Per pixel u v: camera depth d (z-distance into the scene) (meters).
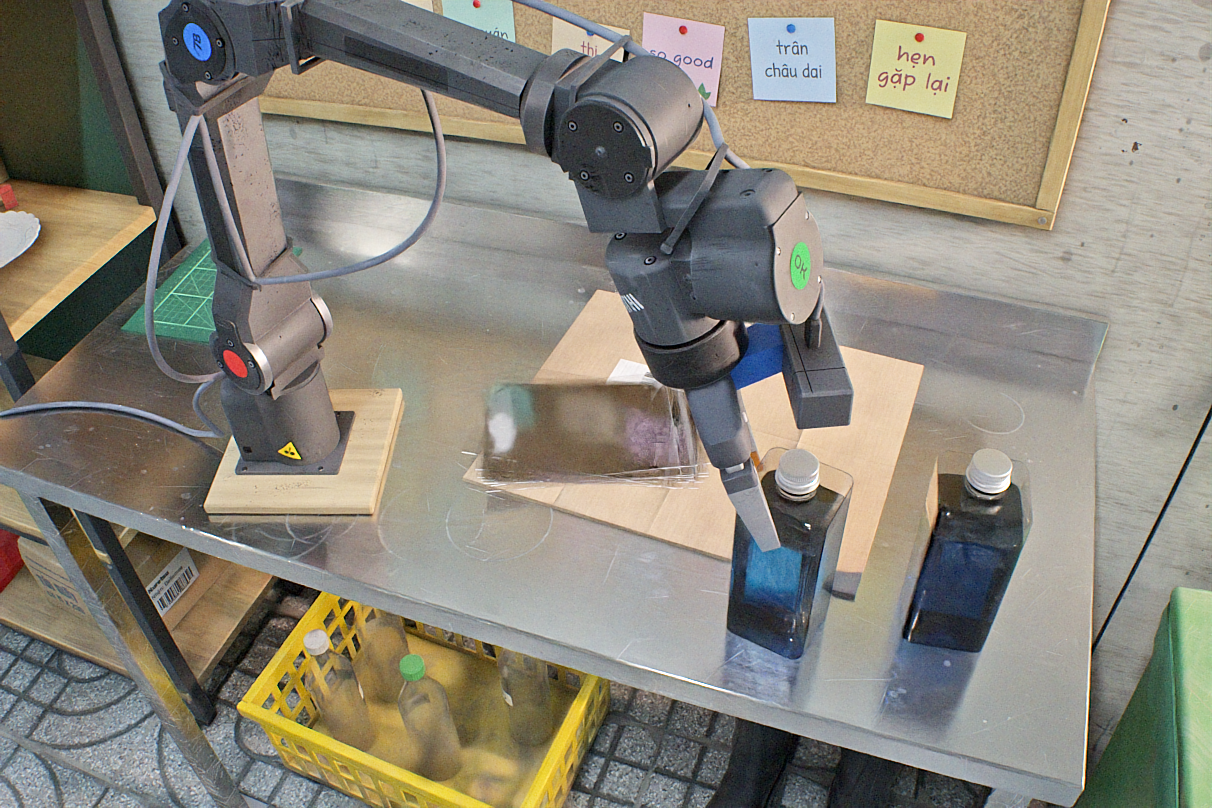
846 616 0.753
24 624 1.641
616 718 1.595
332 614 1.764
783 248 0.480
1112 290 0.909
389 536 0.830
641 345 0.565
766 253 0.477
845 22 0.827
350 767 1.415
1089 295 0.922
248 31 0.543
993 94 0.821
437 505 0.853
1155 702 0.998
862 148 0.899
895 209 0.940
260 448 0.867
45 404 0.963
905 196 0.909
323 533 0.835
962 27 0.793
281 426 0.839
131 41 1.132
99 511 0.886
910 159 0.889
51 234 1.214
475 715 1.603
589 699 1.417
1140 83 0.777
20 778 1.537
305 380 0.822
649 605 0.769
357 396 0.942
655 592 0.778
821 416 0.542
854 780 1.295
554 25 0.924
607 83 0.480
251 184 0.696
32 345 1.606
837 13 0.825
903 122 0.868
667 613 0.763
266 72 0.563
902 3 0.799
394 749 1.563
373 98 1.055
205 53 0.573
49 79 1.181
